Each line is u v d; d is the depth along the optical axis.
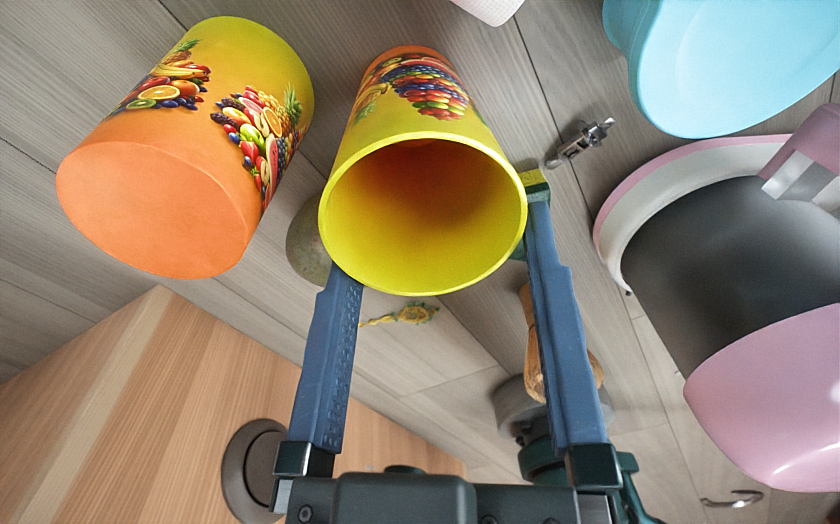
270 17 0.204
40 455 0.258
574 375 0.119
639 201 0.257
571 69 0.229
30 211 0.286
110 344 0.319
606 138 0.261
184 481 0.296
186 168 0.127
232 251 0.154
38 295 0.352
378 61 0.210
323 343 0.151
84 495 0.244
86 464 0.251
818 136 0.196
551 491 0.096
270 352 0.427
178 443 0.304
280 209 0.294
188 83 0.150
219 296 0.362
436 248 0.194
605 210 0.285
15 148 0.251
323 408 0.137
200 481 0.307
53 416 0.290
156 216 0.141
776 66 0.156
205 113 0.143
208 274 0.163
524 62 0.225
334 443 0.139
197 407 0.329
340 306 0.160
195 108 0.142
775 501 1.018
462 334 0.421
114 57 0.215
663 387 0.531
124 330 0.320
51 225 0.296
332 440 0.136
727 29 0.146
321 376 0.144
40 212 0.287
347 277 0.168
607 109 0.247
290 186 0.280
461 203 0.204
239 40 0.187
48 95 0.228
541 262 0.145
